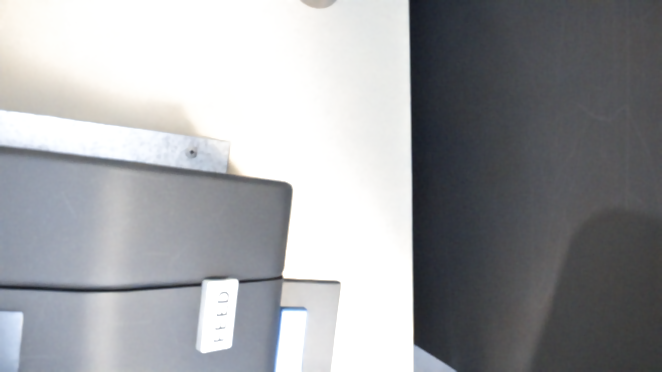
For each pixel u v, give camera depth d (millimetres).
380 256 372
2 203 150
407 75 376
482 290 386
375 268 370
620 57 263
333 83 352
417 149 474
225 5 321
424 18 453
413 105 478
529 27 328
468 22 391
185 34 312
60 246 157
